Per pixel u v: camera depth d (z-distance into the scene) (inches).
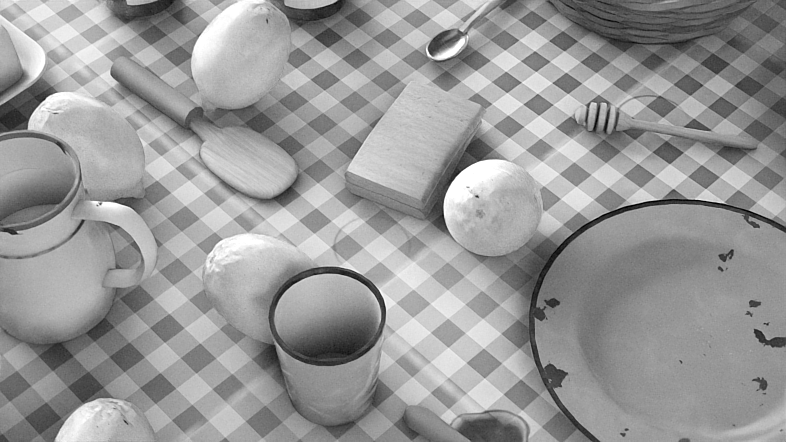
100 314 35.64
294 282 32.65
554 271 36.09
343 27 43.24
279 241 34.45
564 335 34.86
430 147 38.74
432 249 37.58
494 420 34.10
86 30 43.12
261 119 40.71
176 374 34.99
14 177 34.64
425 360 35.26
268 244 34.01
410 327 35.94
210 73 39.22
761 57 42.39
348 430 33.95
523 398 34.55
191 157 39.69
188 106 39.87
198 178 39.19
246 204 38.57
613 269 36.44
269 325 33.87
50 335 35.02
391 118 39.45
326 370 31.41
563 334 34.87
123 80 40.94
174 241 37.75
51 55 42.40
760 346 35.26
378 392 34.66
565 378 34.00
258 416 34.18
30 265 33.03
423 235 37.90
